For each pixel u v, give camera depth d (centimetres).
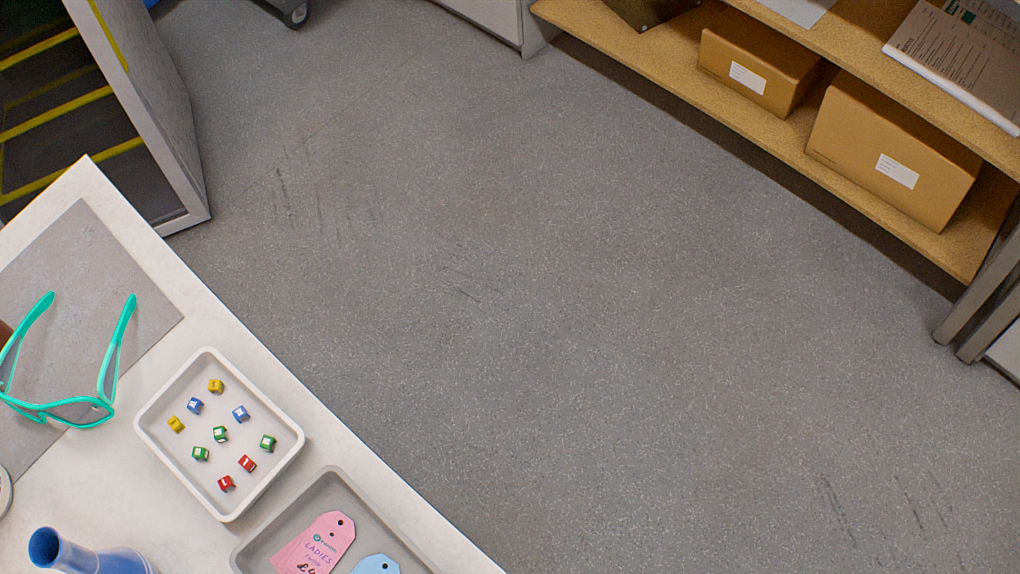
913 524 142.0
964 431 150.5
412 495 71.0
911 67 132.7
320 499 70.6
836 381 158.2
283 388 76.8
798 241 175.4
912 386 156.4
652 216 180.5
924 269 170.1
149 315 81.4
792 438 152.9
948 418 152.2
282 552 68.2
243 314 172.9
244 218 186.0
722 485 149.1
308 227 183.6
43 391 77.3
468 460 154.4
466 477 152.7
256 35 218.5
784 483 148.4
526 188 185.9
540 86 201.8
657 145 190.6
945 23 138.5
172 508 70.9
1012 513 140.6
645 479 150.7
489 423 158.0
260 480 71.8
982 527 140.0
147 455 73.7
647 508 147.8
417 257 178.0
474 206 184.1
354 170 191.2
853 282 169.5
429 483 152.4
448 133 195.4
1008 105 127.8
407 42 212.6
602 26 185.6
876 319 164.7
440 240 180.0
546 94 200.3
